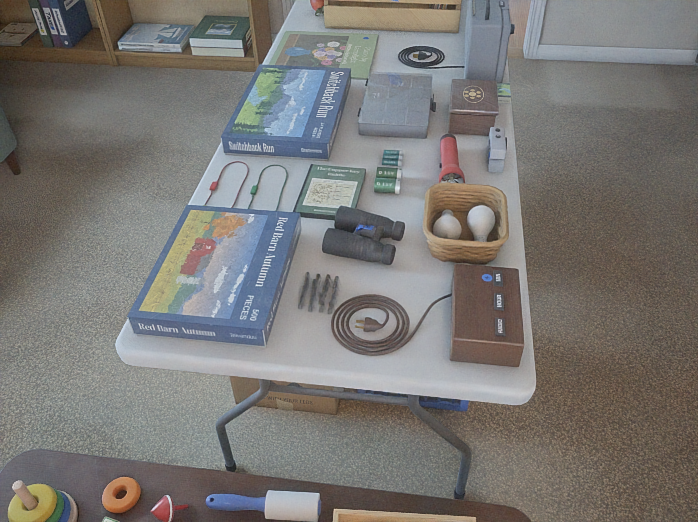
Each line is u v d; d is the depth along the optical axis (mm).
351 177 1520
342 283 1277
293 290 1266
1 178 2873
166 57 3603
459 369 1114
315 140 1568
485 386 1088
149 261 2444
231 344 1166
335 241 1300
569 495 1720
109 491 1282
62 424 1918
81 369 2069
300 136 1582
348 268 1309
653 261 2384
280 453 1831
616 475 1760
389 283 1274
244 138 1582
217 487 1307
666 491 1723
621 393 1957
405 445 1841
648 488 1730
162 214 2656
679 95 3290
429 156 1603
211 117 3230
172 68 3642
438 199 1414
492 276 1189
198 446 1853
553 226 2545
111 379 2037
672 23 3408
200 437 1875
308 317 1212
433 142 1650
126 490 1299
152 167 2912
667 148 2935
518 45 3766
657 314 2190
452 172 1454
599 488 1733
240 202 1480
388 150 1602
